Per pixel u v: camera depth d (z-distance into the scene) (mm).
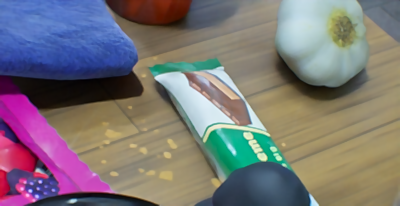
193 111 381
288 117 410
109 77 408
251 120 374
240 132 367
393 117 423
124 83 407
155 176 368
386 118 422
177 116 397
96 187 340
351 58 417
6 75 397
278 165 272
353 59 418
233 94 385
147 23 441
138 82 409
